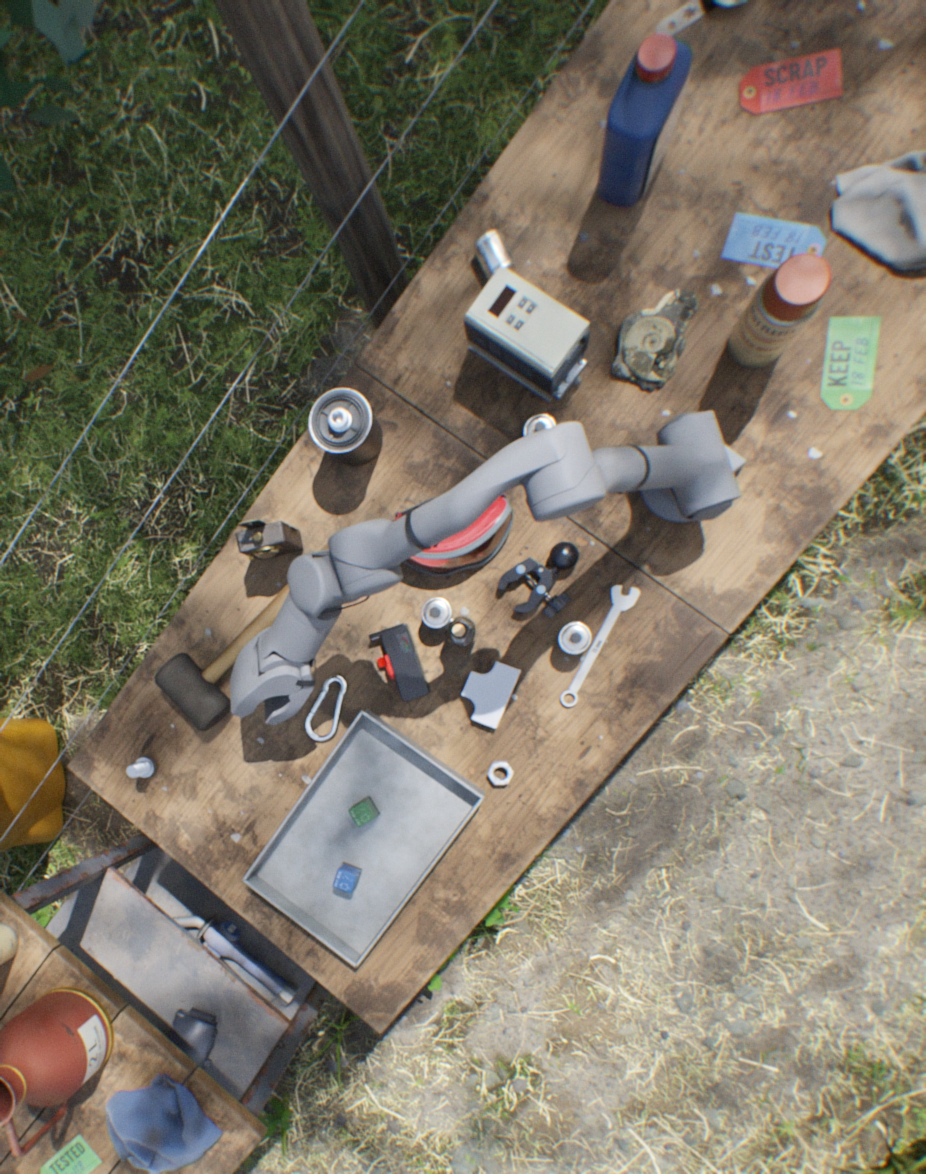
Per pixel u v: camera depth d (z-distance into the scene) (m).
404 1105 2.252
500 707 1.274
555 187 1.225
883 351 1.147
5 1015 1.530
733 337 1.155
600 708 1.261
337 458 1.266
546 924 2.135
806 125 1.149
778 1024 2.028
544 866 2.046
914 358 1.139
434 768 1.320
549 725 1.280
